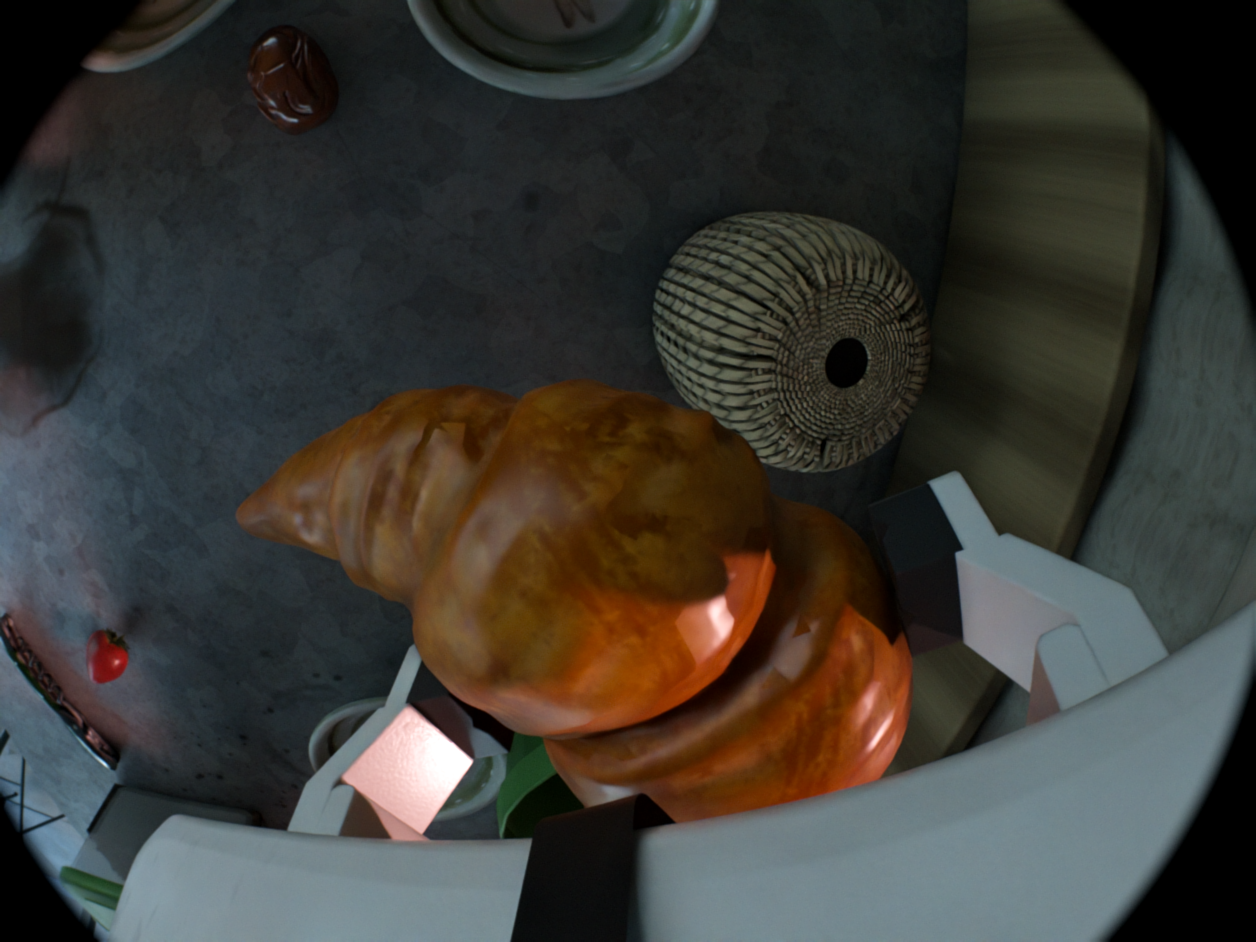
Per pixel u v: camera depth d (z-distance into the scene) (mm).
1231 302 101
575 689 66
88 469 180
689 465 69
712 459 71
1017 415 180
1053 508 163
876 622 75
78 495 183
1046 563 54
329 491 80
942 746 205
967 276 200
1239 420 107
